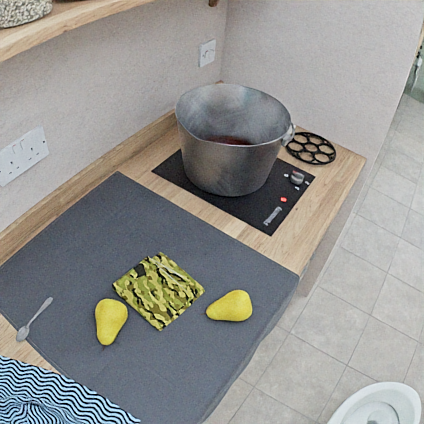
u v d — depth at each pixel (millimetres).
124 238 920
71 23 499
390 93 1039
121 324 728
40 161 847
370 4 891
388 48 950
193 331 768
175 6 964
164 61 1063
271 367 1625
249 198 1043
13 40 431
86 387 659
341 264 2053
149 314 773
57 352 703
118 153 1070
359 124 1174
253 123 1134
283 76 1234
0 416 557
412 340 1730
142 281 832
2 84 643
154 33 958
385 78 1019
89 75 845
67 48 742
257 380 1579
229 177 969
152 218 971
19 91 692
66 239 902
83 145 955
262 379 1583
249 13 1148
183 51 1114
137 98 1049
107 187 1036
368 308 1863
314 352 1684
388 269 2050
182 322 780
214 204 1017
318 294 1910
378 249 2147
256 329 777
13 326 726
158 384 683
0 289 784
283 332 1751
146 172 1091
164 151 1162
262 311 810
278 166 1148
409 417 1109
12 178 779
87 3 543
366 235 2217
